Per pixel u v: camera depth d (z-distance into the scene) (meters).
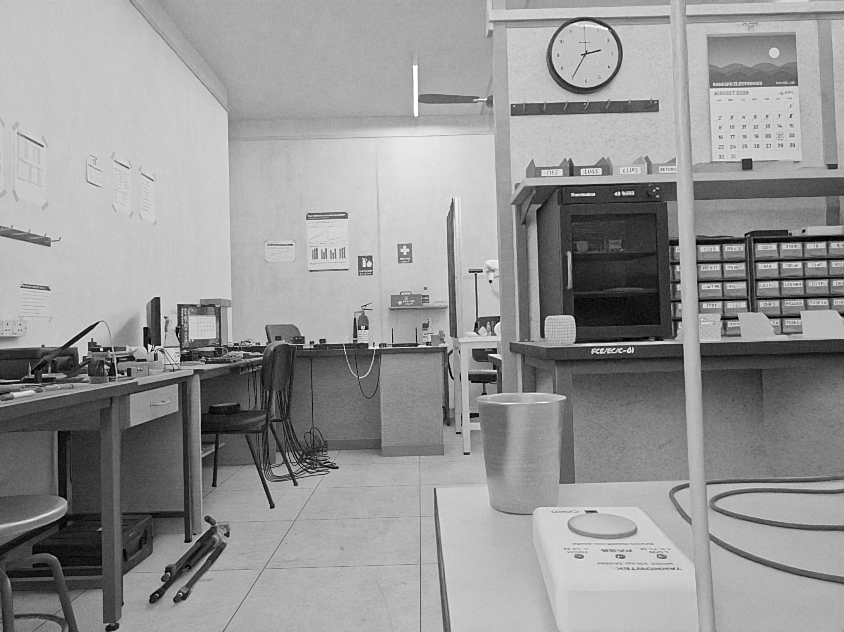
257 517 3.031
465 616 0.305
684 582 0.278
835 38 2.098
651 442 2.061
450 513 0.475
